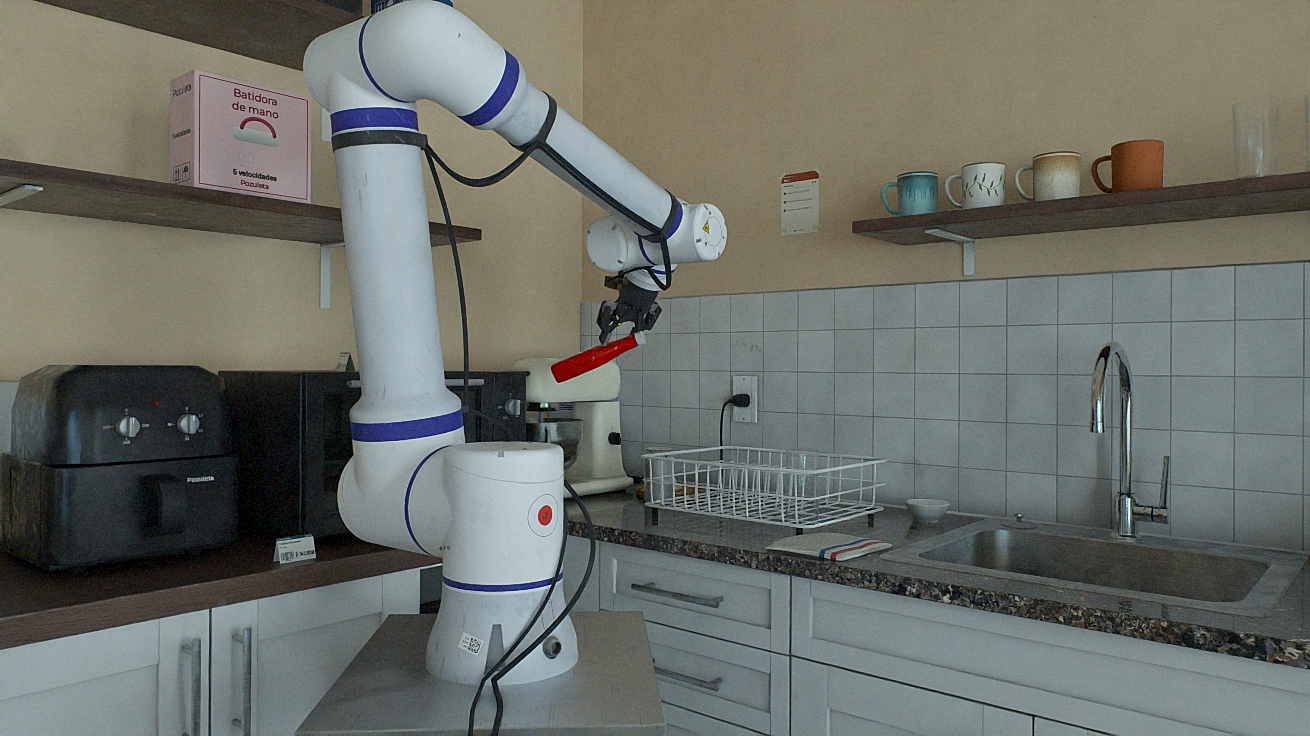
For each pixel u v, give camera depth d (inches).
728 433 91.59
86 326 66.88
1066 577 66.04
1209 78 64.69
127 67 68.93
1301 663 41.02
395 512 48.26
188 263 72.36
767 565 59.74
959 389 76.09
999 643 51.72
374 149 47.96
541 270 101.10
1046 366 71.53
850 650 57.52
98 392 52.29
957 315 76.23
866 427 81.64
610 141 102.98
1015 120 73.54
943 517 74.40
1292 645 41.24
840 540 61.91
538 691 42.83
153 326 70.39
